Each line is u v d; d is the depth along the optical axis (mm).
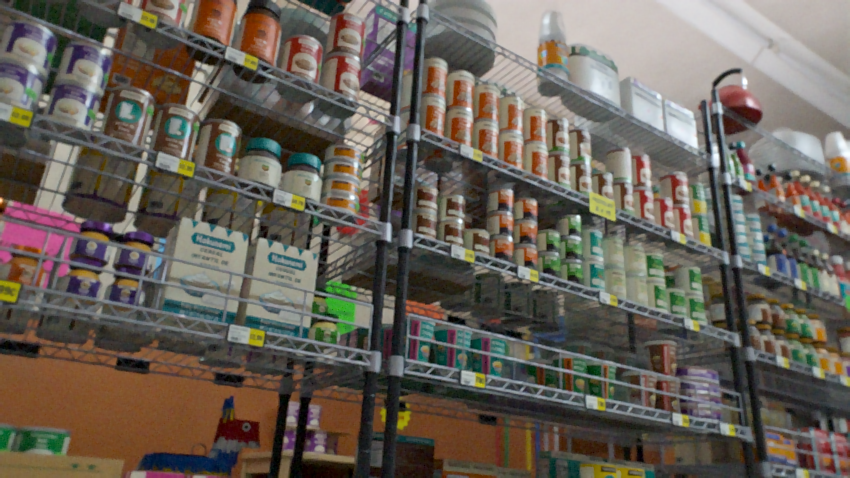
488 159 1654
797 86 4420
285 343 1254
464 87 1667
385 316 3638
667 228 1996
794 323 2228
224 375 1565
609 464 1573
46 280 2759
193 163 1181
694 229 2107
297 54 1411
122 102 1168
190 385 2958
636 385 1774
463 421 3731
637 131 2128
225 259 1196
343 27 1507
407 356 1387
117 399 2780
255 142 1303
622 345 2253
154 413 2844
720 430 1819
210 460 1360
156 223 1463
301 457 1583
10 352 1338
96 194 1384
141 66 1505
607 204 1830
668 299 1928
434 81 1614
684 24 4085
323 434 2999
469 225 1639
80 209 1431
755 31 3976
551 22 1989
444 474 1645
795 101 4749
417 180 1881
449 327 1458
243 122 1555
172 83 1535
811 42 4178
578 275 1703
